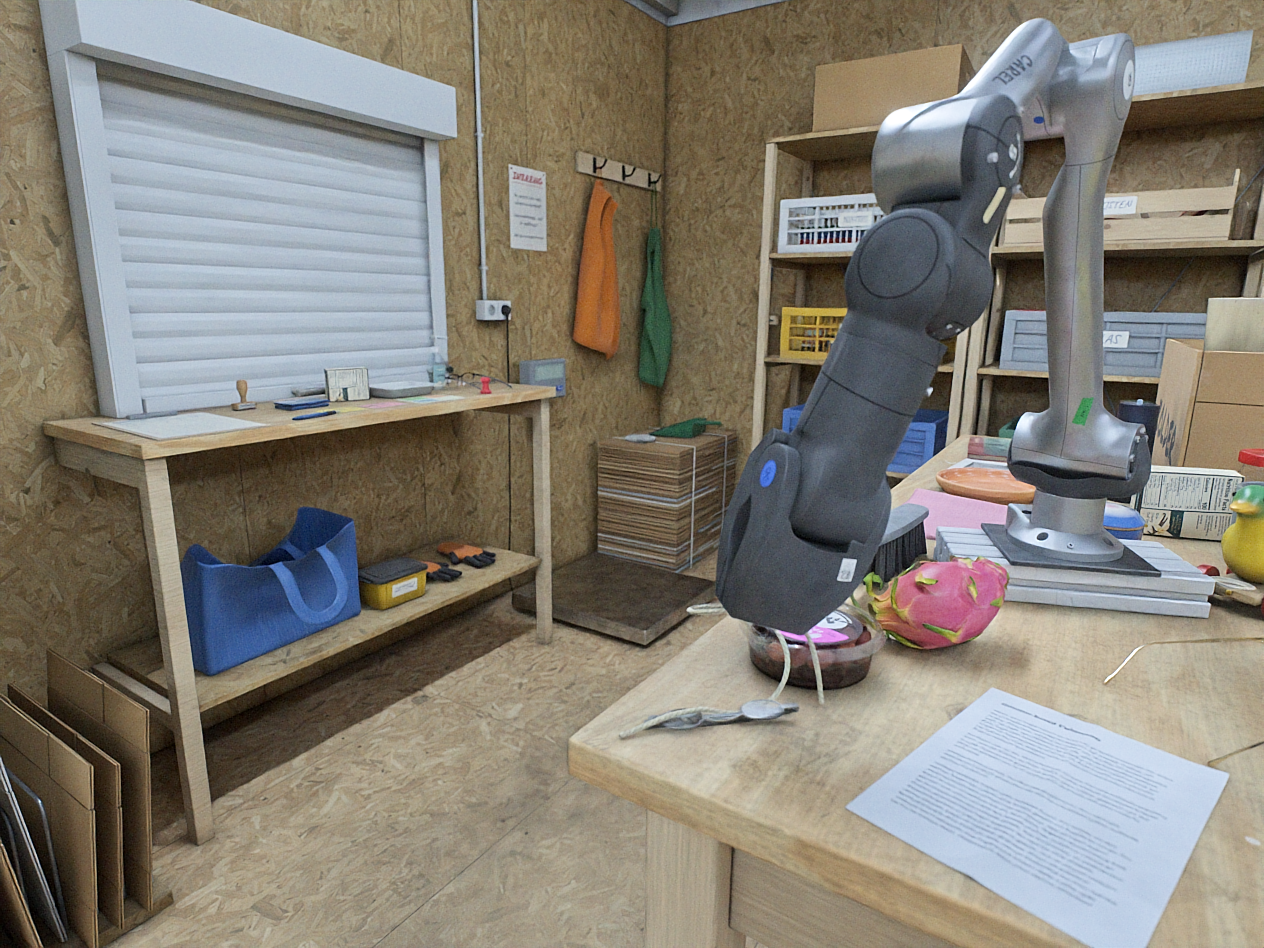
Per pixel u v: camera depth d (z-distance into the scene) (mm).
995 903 369
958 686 580
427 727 2071
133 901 1425
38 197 1580
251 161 1915
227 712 2089
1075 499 739
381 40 2219
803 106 3198
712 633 668
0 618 1620
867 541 477
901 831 418
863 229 2912
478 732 2049
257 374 1959
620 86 3231
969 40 2816
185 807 1607
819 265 3283
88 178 1578
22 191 1556
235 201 1890
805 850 416
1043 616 713
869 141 2804
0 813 1268
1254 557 711
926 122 430
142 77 1695
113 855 1345
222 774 1856
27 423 1615
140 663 1759
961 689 575
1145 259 2641
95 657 1788
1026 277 2854
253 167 1921
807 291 3334
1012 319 2511
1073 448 728
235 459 2013
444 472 2661
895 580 631
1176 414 1163
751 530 476
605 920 1431
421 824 1687
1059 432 733
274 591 1841
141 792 1372
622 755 486
